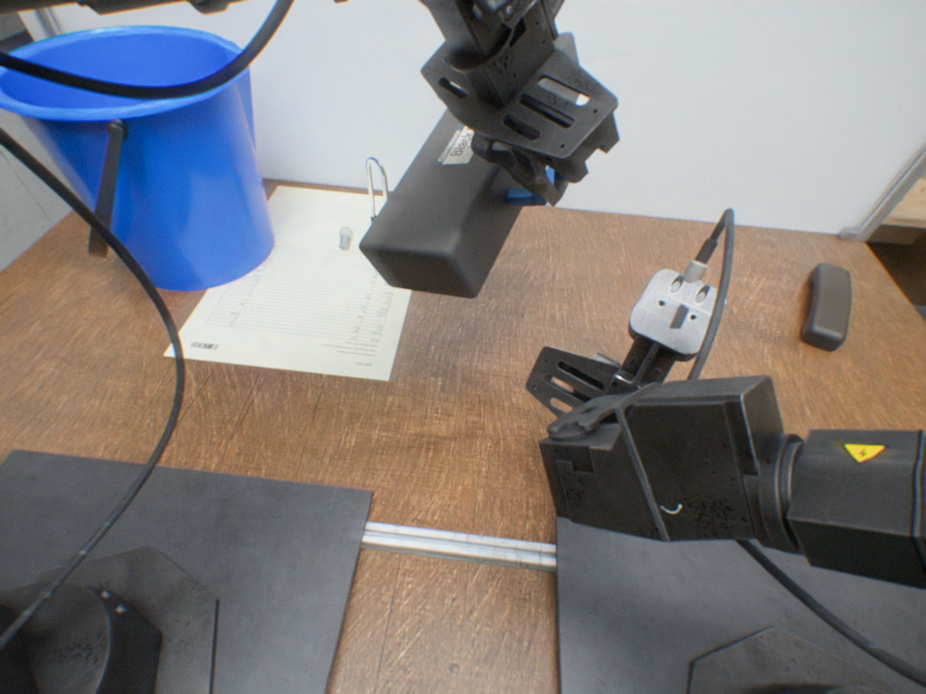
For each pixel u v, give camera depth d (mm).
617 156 803
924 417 608
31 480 476
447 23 246
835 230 864
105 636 324
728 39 663
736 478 183
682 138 769
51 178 193
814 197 821
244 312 674
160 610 399
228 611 408
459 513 499
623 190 848
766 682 385
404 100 770
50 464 487
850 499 160
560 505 262
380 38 707
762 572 449
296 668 384
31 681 303
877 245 1787
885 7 621
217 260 675
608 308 714
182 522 455
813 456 179
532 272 761
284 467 524
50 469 484
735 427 182
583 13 658
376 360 628
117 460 494
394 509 499
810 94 704
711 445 188
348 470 525
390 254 373
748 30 653
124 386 584
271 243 759
